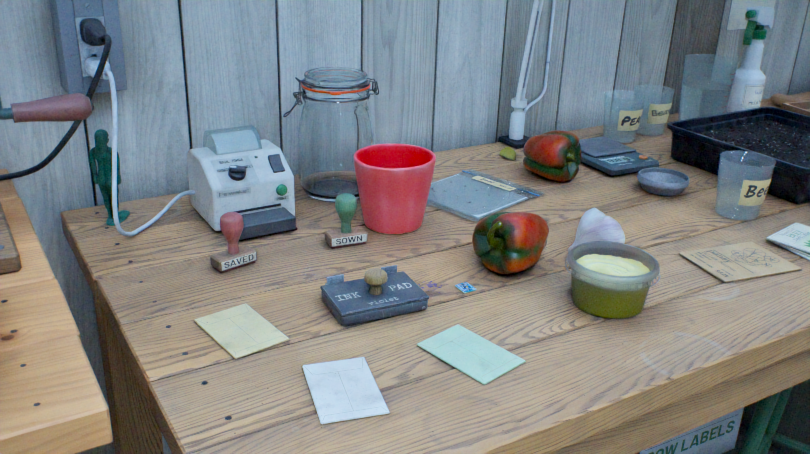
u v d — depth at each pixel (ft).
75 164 3.548
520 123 4.586
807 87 6.163
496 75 4.577
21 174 3.199
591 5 4.756
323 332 2.636
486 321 2.731
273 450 2.079
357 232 3.254
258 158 3.428
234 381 2.363
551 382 2.400
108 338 3.570
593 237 3.168
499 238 3.006
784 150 4.181
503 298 2.888
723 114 4.605
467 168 4.211
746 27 5.041
